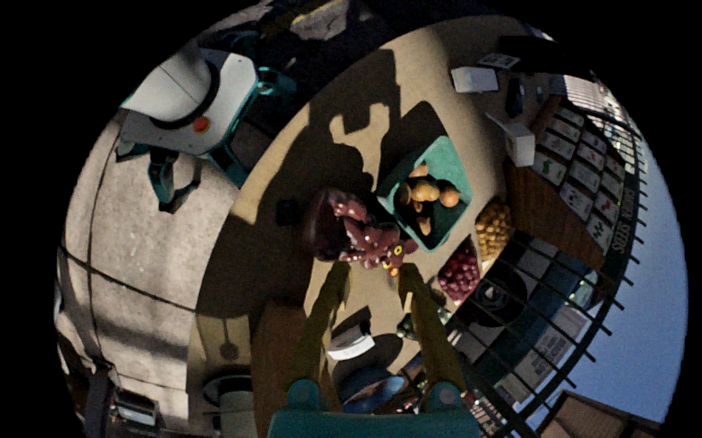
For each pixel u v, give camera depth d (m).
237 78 0.162
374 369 0.453
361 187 0.199
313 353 0.101
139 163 0.245
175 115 0.123
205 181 0.494
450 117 0.178
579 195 0.219
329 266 0.246
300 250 0.211
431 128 0.181
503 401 0.501
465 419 0.063
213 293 0.178
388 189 0.169
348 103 0.128
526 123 0.229
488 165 0.266
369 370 0.447
